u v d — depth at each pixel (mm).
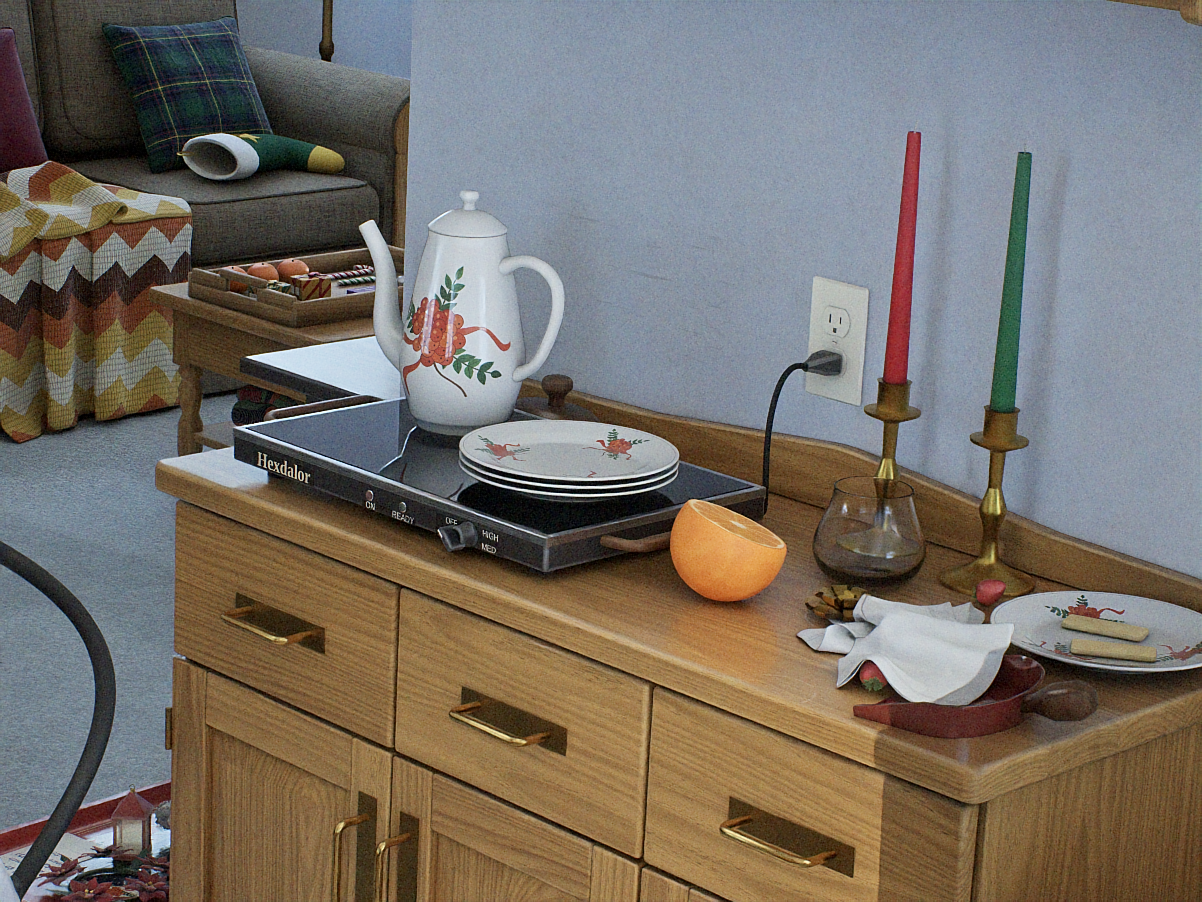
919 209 2721
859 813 2295
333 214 6557
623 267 3010
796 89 2806
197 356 5506
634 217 2987
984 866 2240
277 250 6492
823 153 2794
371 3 7655
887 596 2581
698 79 2896
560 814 2548
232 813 2899
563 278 3076
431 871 2694
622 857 2503
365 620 2701
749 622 2492
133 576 5230
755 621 2495
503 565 2610
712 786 2408
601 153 3008
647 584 2579
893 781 2266
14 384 6052
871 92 2741
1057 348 2631
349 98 6737
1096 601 2544
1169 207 2524
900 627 2405
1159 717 2345
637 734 2463
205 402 6425
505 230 2833
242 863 2899
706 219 2916
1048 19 2585
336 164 6660
